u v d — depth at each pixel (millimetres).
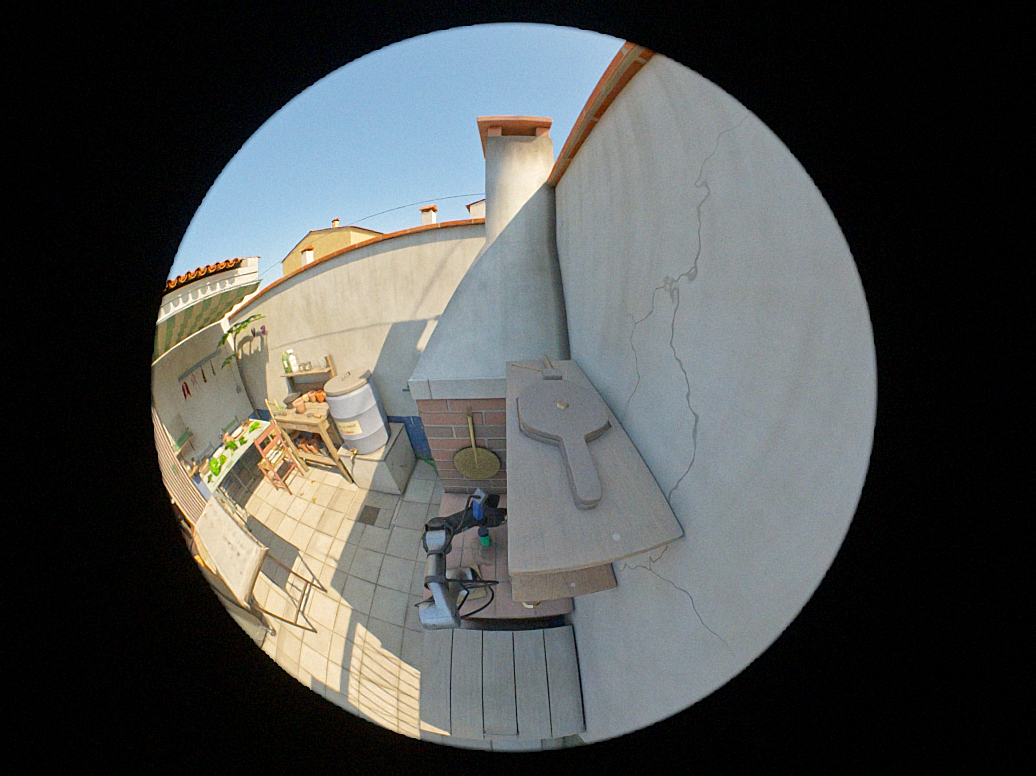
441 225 1263
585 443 315
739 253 102
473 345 742
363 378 1507
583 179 404
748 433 119
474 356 737
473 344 742
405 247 1342
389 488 1808
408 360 1782
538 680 260
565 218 628
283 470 1756
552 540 205
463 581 341
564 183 558
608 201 323
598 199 362
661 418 267
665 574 186
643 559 250
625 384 376
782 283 65
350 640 479
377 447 1682
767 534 65
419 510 1730
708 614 79
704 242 142
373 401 1597
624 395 381
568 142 344
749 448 115
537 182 668
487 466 912
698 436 190
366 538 1360
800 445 58
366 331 1632
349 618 652
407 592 1019
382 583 1032
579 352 644
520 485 279
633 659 136
